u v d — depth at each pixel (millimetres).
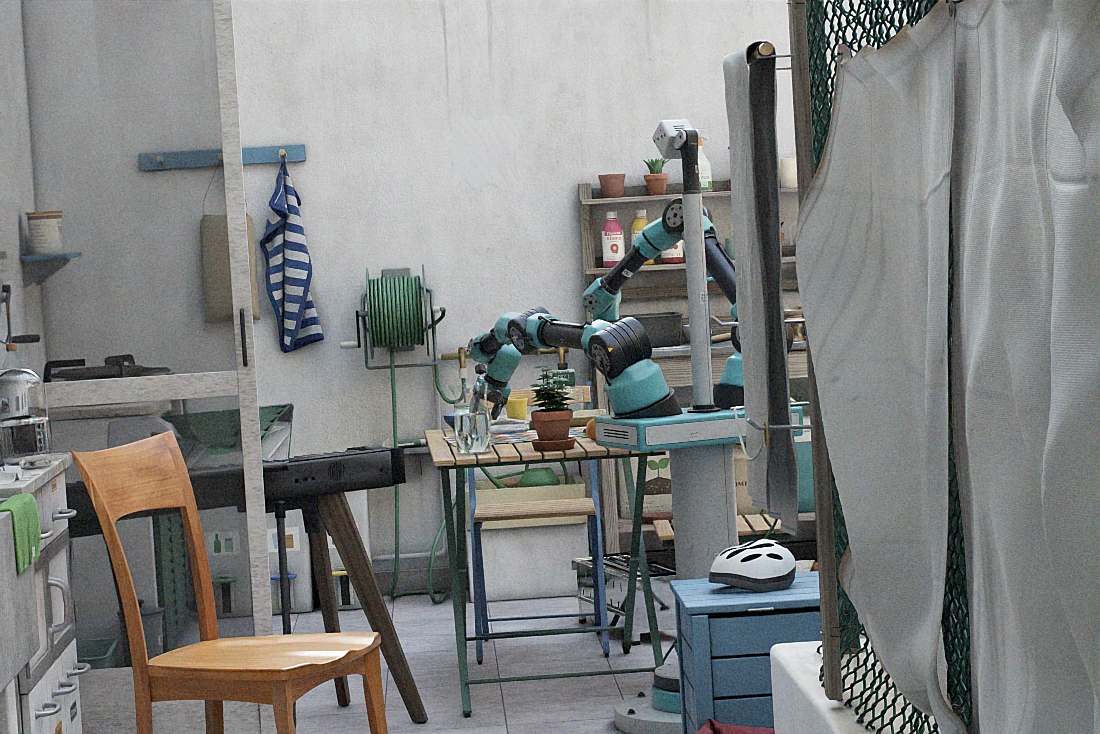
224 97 6698
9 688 5700
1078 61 2191
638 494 7872
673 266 10035
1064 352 2168
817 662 4363
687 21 10171
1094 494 2059
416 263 10176
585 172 10185
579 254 10201
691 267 7322
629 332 7273
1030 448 2468
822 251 3826
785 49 10193
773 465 4309
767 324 4061
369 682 6279
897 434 3586
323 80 10123
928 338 3075
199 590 6372
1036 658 2444
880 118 3648
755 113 4270
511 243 10187
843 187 3824
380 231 10163
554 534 9901
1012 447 2556
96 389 6712
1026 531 2487
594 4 10152
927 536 3406
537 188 10180
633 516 7982
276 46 10108
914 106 3341
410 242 10170
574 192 10187
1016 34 2579
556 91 10163
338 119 10133
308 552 9889
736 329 7466
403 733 7514
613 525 9776
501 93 10155
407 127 10146
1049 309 2487
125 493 6238
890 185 3620
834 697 3997
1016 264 2602
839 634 4233
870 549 3531
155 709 6772
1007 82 2648
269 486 7503
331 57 10119
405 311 9869
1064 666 2383
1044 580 2444
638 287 10175
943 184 2978
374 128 10141
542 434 7670
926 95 3212
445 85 10144
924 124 3270
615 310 7977
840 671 3995
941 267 3022
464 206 10172
